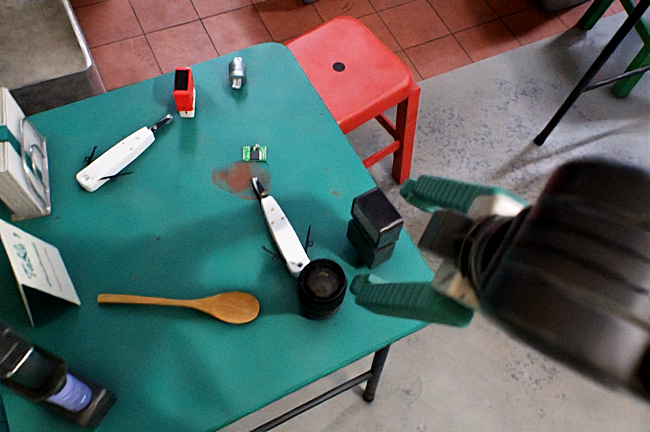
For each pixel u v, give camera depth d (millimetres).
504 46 2088
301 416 1460
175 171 936
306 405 1223
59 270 826
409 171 1764
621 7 2202
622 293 241
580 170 269
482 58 2057
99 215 893
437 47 2072
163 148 956
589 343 240
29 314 778
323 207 918
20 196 839
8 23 1941
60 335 804
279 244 861
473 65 2039
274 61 1056
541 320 250
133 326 814
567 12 2180
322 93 1373
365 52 1440
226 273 858
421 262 881
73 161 936
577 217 258
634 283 241
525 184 1817
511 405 1498
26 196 839
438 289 406
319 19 2110
